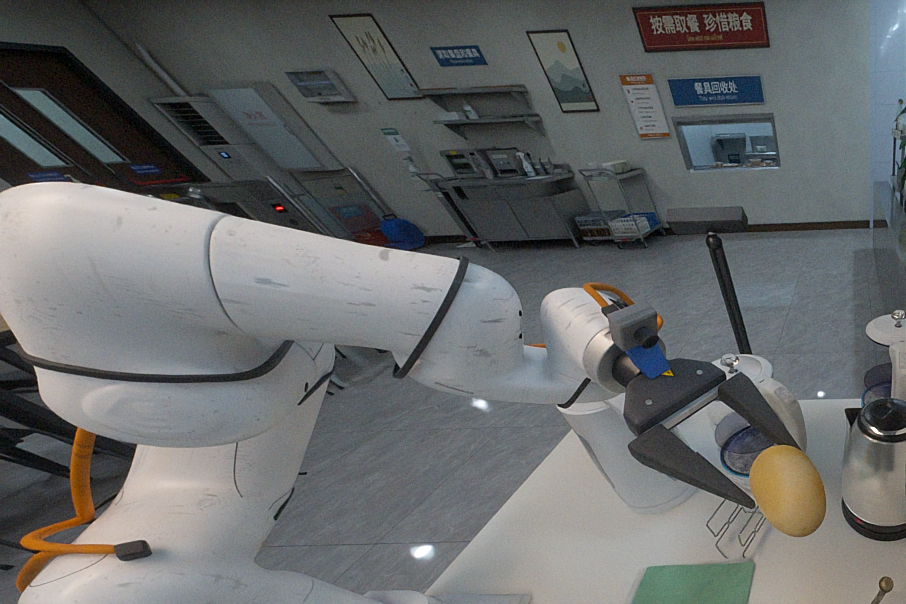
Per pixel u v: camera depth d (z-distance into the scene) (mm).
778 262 4350
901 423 456
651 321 304
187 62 4168
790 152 4829
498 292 293
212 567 291
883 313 3169
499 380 322
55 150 3752
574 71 4252
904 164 2563
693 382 345
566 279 4112
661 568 545
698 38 4075
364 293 244
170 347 215
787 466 290
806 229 5492
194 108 4227
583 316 328
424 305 262
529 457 1932
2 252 174
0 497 1828
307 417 348
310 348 296
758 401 366
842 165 4937
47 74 3725
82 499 272
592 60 4195
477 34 4040
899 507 512
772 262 4357
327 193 5098
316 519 1665
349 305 242
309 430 356
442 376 295
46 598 240
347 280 239
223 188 3973
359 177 4915
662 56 4179
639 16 3954
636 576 537
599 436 508
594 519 620
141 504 293
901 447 457
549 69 4237
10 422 2320
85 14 3852
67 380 200
